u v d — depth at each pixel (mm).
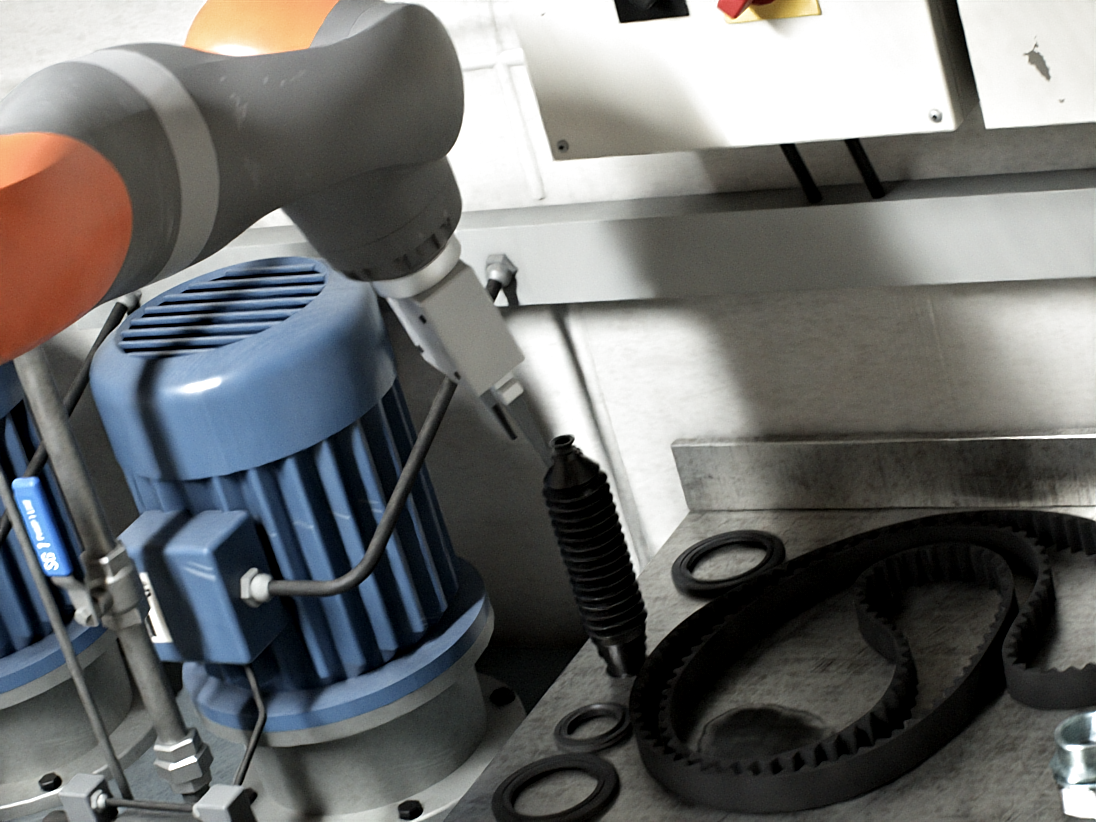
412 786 2049
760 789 1685
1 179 1278
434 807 2034
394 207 1641
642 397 2102
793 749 1758
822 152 1922
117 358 1946
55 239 1294
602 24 1762
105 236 1348
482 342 1725
